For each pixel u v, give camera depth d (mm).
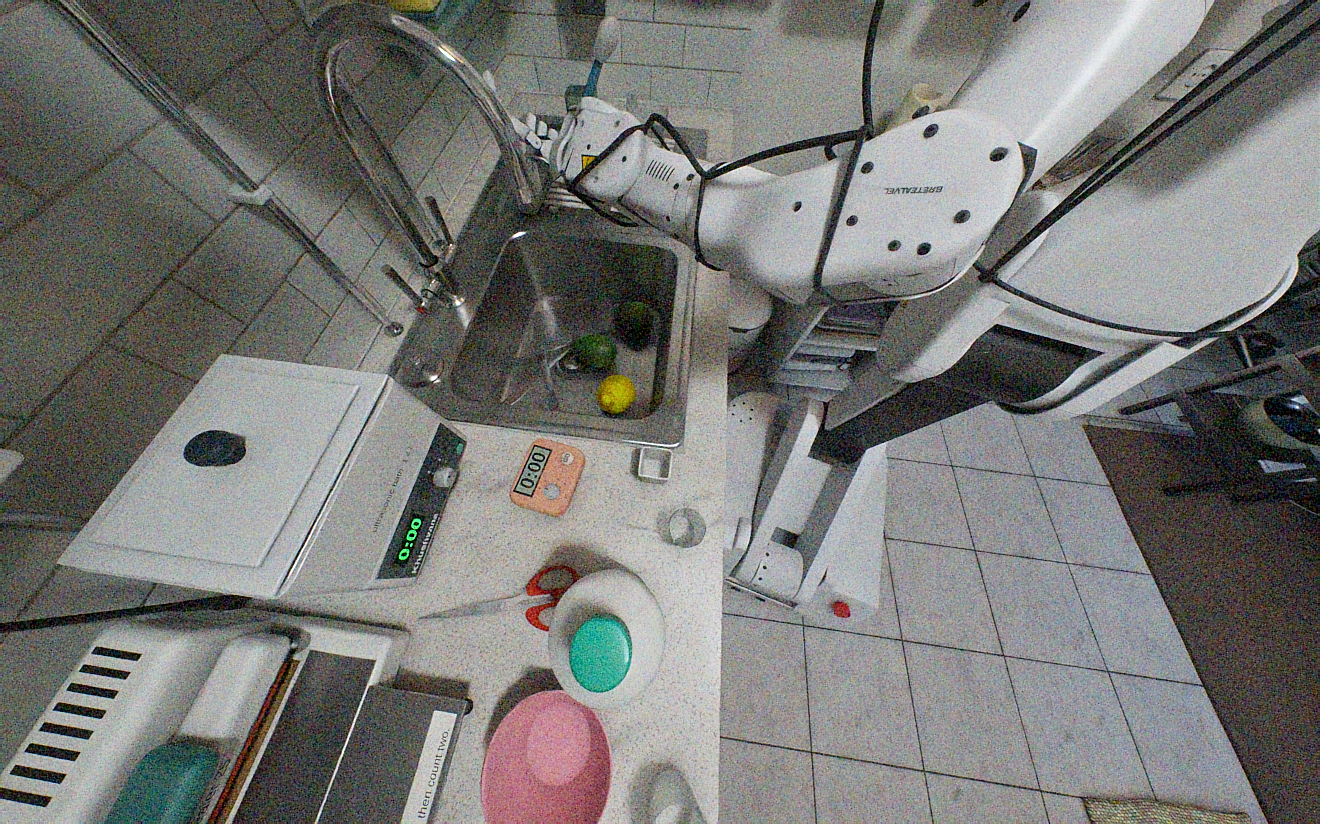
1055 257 344
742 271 282
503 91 875
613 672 181
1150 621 1187
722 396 534
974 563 1260
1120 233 314
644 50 825
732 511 963
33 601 278
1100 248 327
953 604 1202
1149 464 1427
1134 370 386
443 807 334
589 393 725
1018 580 1237
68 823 236
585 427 506
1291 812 981
